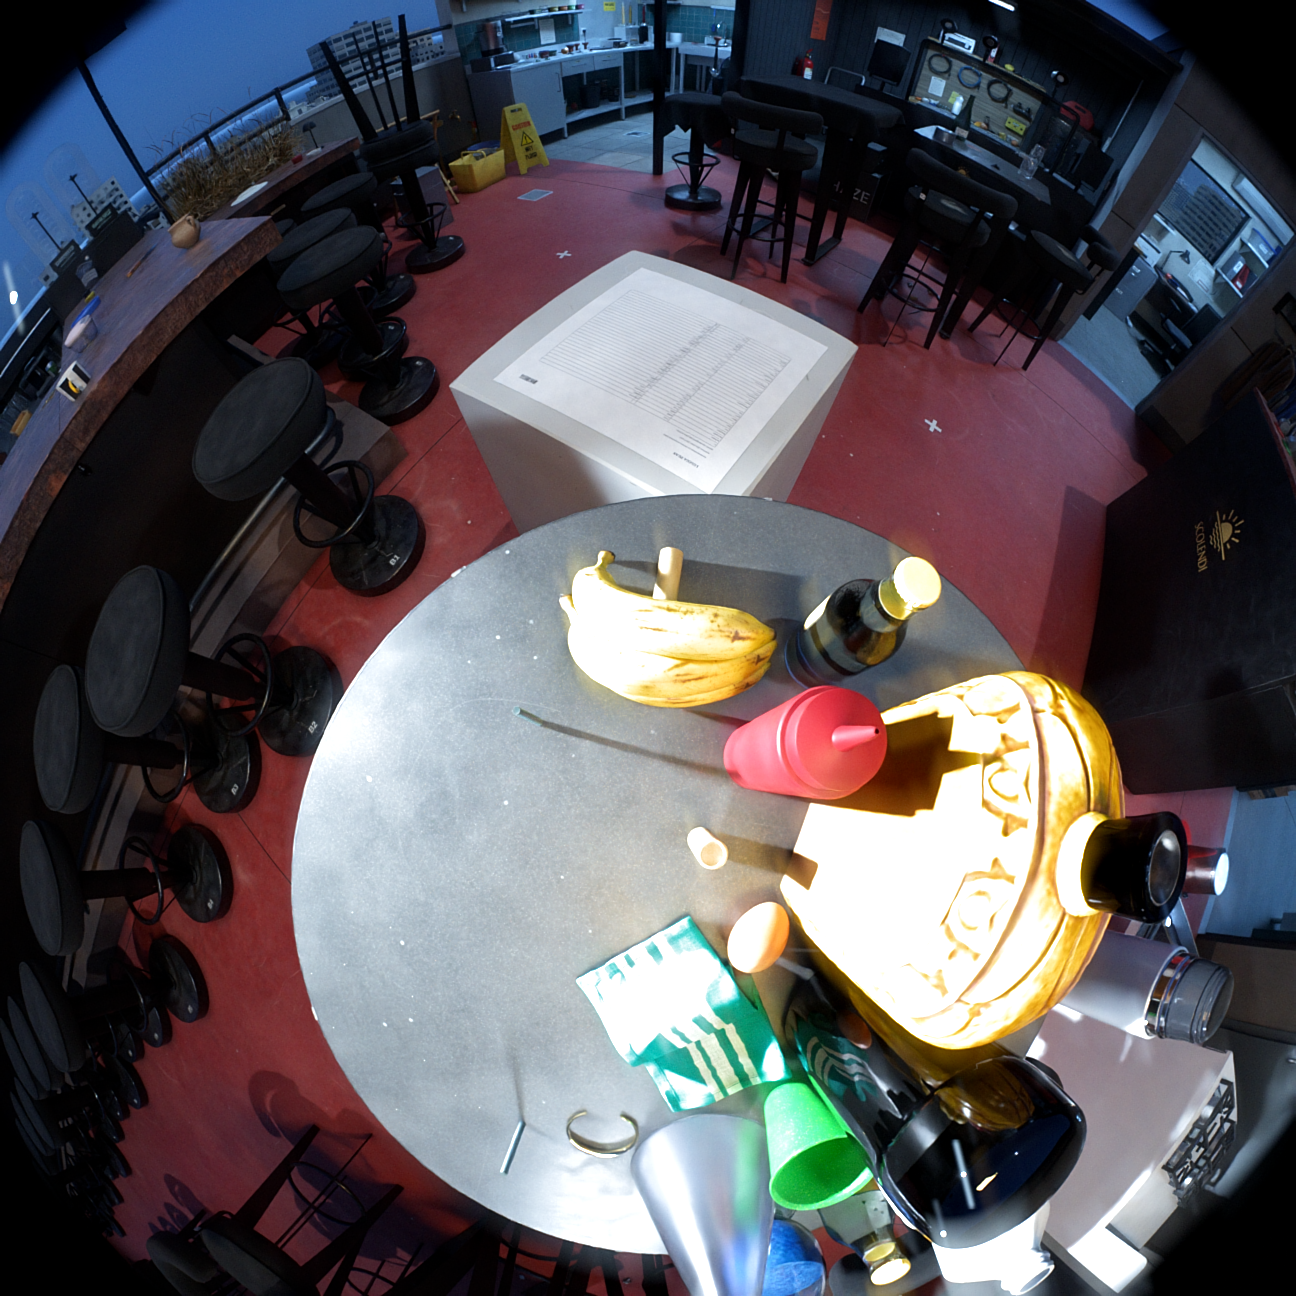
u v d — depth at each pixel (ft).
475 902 1.079
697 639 0.922
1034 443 5.701
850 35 5.876
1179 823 0.292
